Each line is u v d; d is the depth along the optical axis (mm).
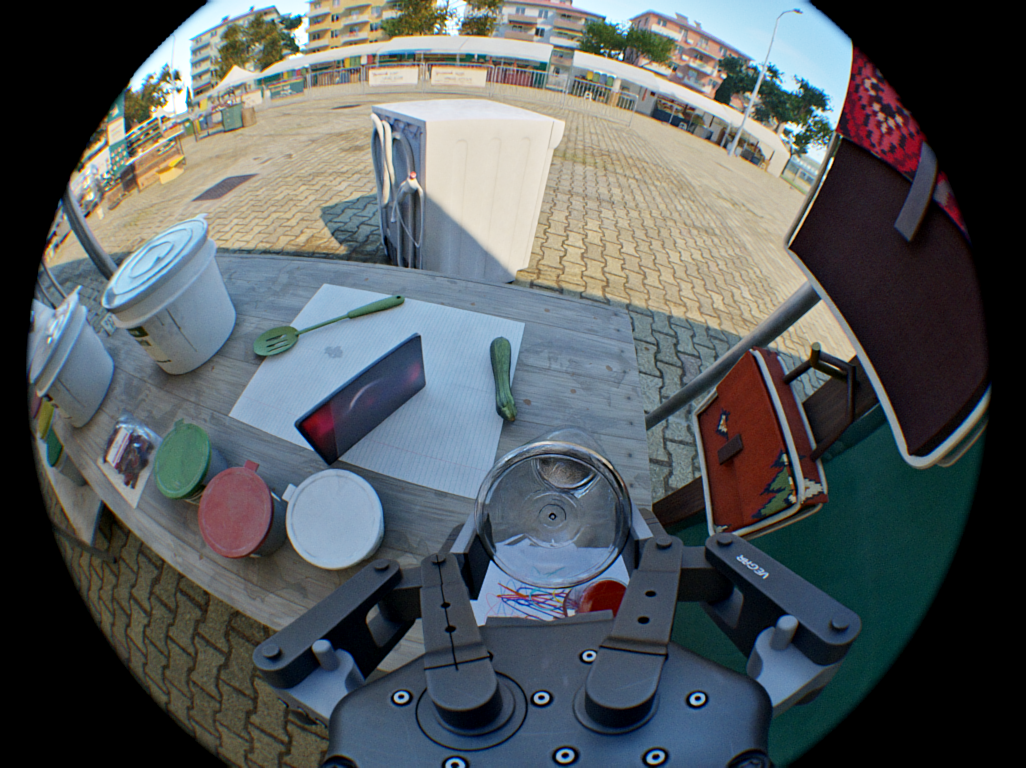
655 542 87
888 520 194
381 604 85
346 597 73
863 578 198
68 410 252
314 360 537
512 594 366
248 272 666
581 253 2065
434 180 1026
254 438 429
